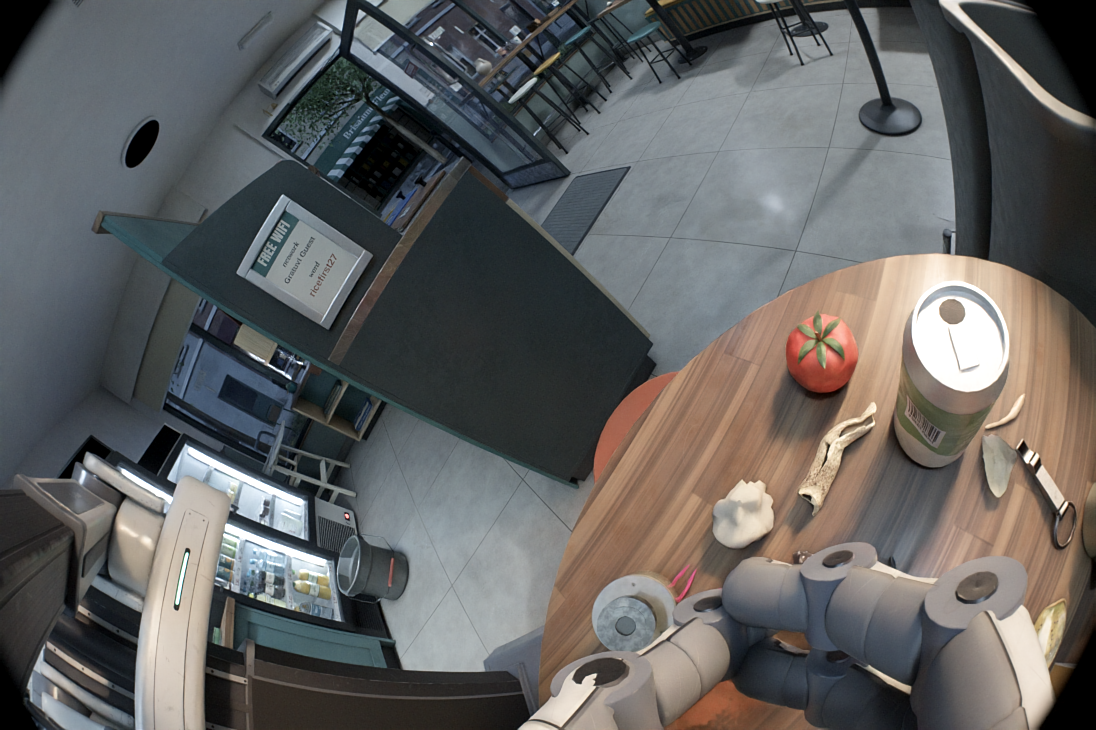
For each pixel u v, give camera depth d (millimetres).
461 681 666
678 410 329
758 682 56
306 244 671
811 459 224
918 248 713
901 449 174
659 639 70
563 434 1176
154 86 870
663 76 2458
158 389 2207
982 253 322
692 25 2269
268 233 616
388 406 3073
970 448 130
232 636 928
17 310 473
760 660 60
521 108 3195
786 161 1233
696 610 74
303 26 1932
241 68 1646
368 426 3107
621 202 1973
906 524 151
